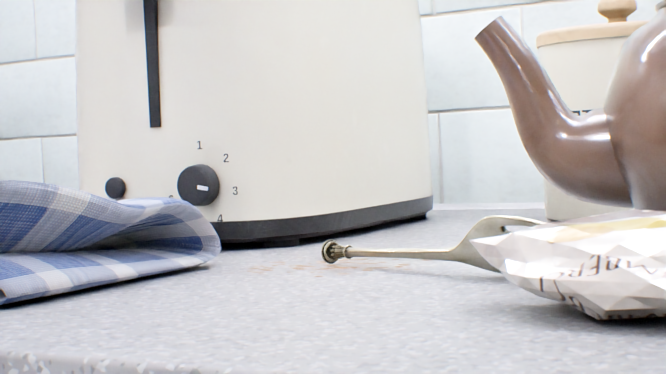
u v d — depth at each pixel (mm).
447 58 952
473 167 944
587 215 741
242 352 332
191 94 671
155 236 585
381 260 571
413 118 816
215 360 321
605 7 767
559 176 548
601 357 299
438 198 963
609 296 338
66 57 1182
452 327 358
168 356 331
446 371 290
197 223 572
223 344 347
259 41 662
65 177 1190
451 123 953
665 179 504
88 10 706
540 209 900
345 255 549
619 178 534
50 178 1201
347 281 491
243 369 307
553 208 766
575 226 368
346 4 725
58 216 495
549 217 774
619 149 526
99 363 333
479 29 935
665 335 326
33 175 1214
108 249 610
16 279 460
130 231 578
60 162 1192
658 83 502
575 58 740
